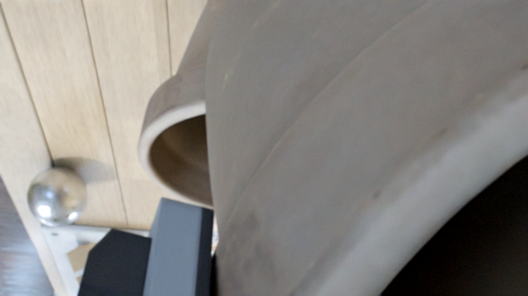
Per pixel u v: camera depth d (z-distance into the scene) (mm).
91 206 688
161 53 496
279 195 91
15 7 466
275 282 87
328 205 85
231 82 141
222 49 155
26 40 492
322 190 86
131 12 464
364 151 84
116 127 574
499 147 77
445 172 77
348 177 84
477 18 87
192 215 104
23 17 473
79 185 616
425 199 78
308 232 85
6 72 523
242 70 138
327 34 119
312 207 86
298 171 90
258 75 130
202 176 440
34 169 636
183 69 389
